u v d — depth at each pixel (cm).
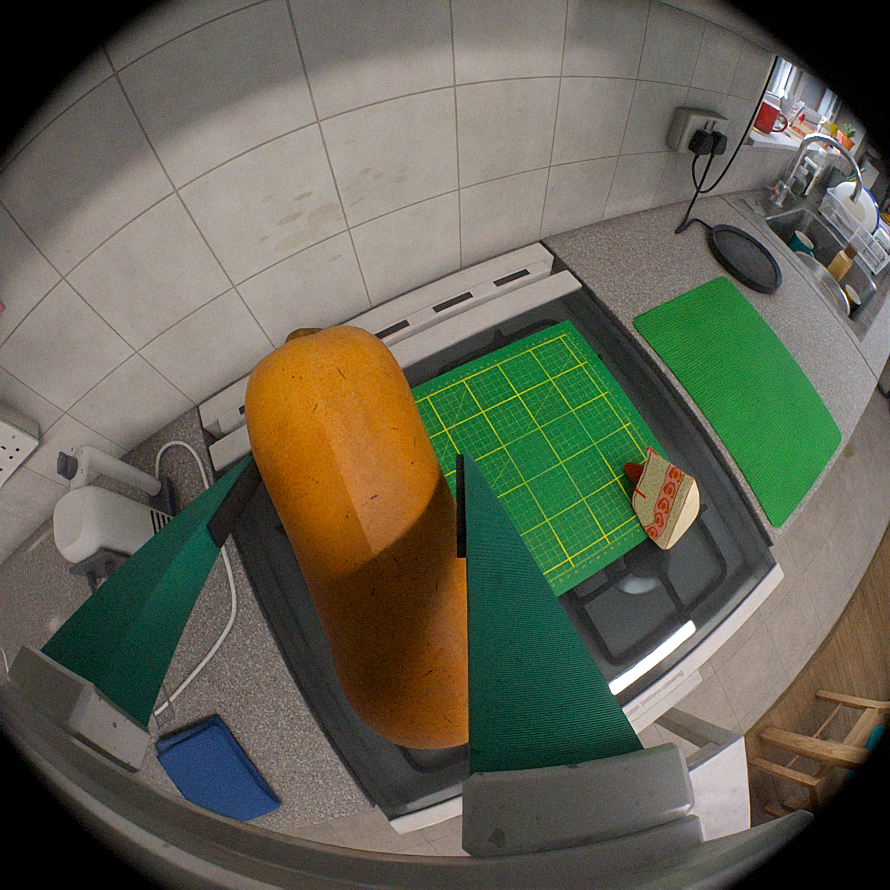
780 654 104.0
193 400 50.7
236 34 15.6
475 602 6.4
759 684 101.0
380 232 44.6
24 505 39.8
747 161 58.5
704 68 31.9
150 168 22.2
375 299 54.7
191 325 40.4
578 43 27.3
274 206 34.0
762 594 37.2
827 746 54.0
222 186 28.6
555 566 41.5
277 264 40.8
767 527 40.7
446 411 48.9
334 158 32.6
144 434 49.3
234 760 32.3
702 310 53.4
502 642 5.6
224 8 12.5
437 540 9.8
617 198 57.5
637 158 49.5
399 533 9.4
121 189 21.8
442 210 45.9
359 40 21.4
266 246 37.8
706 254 58.9
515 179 45.9
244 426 49.5
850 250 57.9
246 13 14.1
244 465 10.8
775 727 91.2
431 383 50.4
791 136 58.3
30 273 20.3
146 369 40.9
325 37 19.8
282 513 9.8
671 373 49.6
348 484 9.2
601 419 47.4
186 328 40.3
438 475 10.8
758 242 58.3
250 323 45.9
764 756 86.6
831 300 55.2
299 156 30.4
